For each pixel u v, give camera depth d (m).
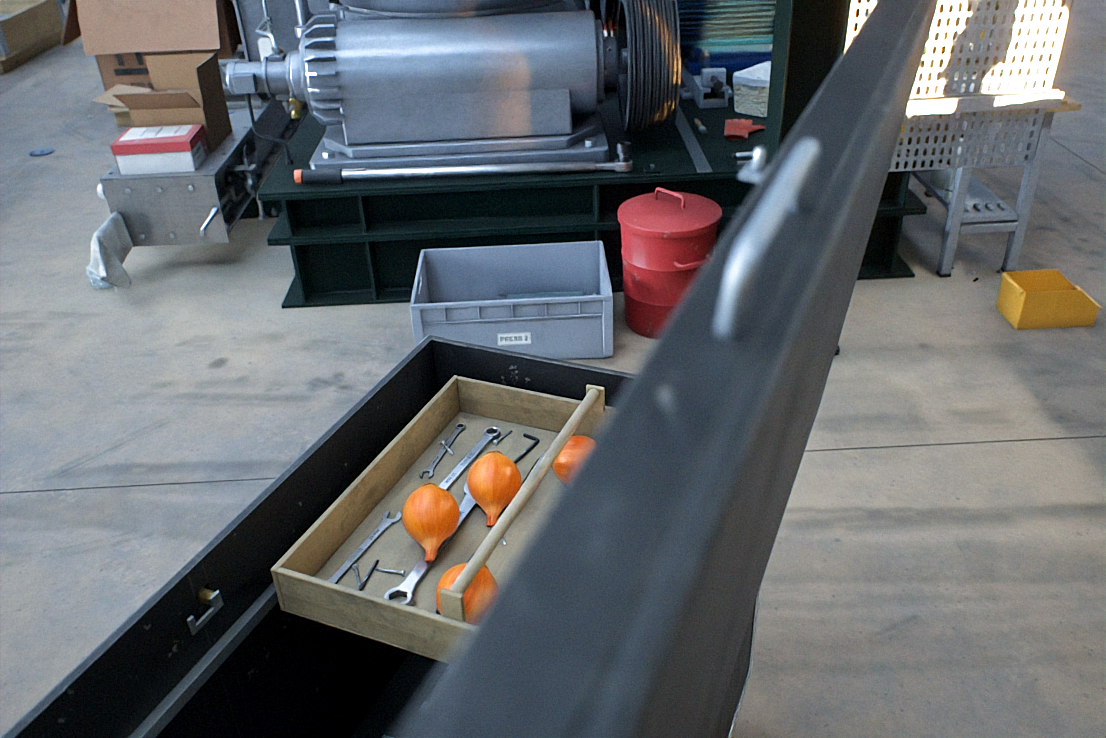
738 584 0.538
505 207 3.194
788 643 1.934
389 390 1.516
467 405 1.632
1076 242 3.497
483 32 3.058
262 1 3.316
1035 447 2.460
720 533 0.306
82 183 4.425
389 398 1.521
